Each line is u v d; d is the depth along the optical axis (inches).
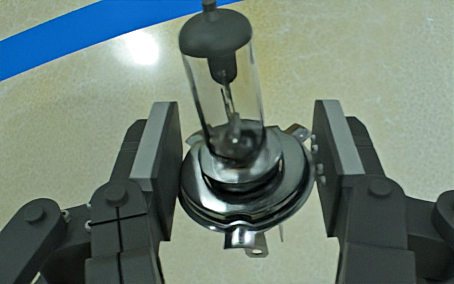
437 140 11.99
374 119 11.96
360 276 2.63
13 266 2.64
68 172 11.38
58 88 11.64
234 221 4.48
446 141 12.00
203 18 3.40
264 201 4.45
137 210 3.23
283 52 12.06
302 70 12.02
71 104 11.61
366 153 4.33
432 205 3.76
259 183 4.54
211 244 11.38
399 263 2.72
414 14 12.40
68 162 11.42
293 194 4.55
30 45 11.74
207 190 4.60
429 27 12.38
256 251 11.41
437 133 12.01
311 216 11.59
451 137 12.02
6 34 11.75
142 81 11.78
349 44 12.18
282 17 12.18
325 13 12.25
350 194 3.82
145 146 3.96
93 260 2.58
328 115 4.56
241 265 11.35
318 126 4.75
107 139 11.55
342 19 12.26
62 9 11.92
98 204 3.24
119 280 2.46
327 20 12.23
